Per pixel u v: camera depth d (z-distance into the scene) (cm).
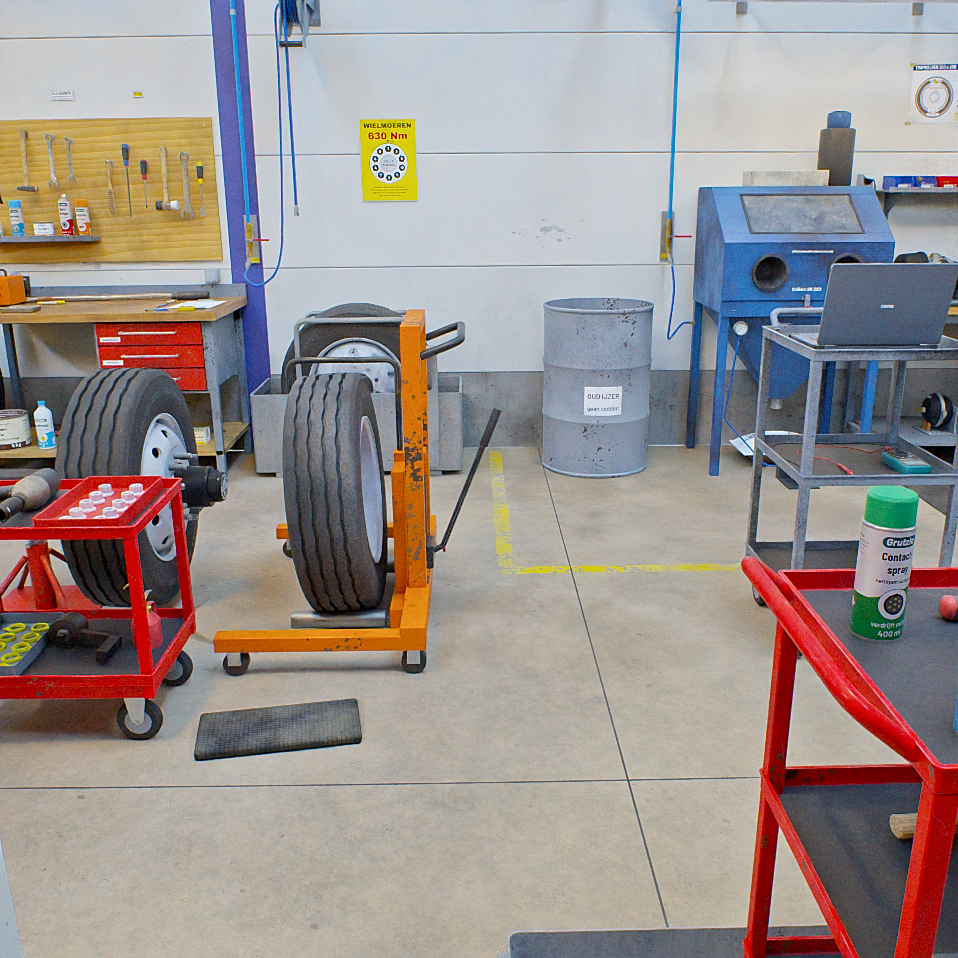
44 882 206.5
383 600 349.8
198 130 500.3
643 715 271.7
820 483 282.2
